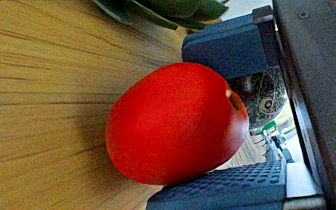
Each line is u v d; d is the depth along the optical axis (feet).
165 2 0.250
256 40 0.199
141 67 0.275
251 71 0.286
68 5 0.200
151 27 0.389
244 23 0.184
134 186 0.165
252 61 0.251
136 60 0.271
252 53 0.226
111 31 0.250
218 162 0.169
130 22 0.279
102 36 0.227
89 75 0.180
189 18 0.330
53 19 0.174
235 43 0.200
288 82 0.201
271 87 0.374
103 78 0.195
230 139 0.169
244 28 0.184
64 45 0.171
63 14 0.188
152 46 0.347
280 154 12.219
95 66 0.193
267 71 0.369
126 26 0.294
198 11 0.309
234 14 1.738
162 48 0.388
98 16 0.240
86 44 0.196
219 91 0.173
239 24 0.185
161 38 0.412
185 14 0.287
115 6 0.273
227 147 0.167
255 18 0.180
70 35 0.183
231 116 0.174
